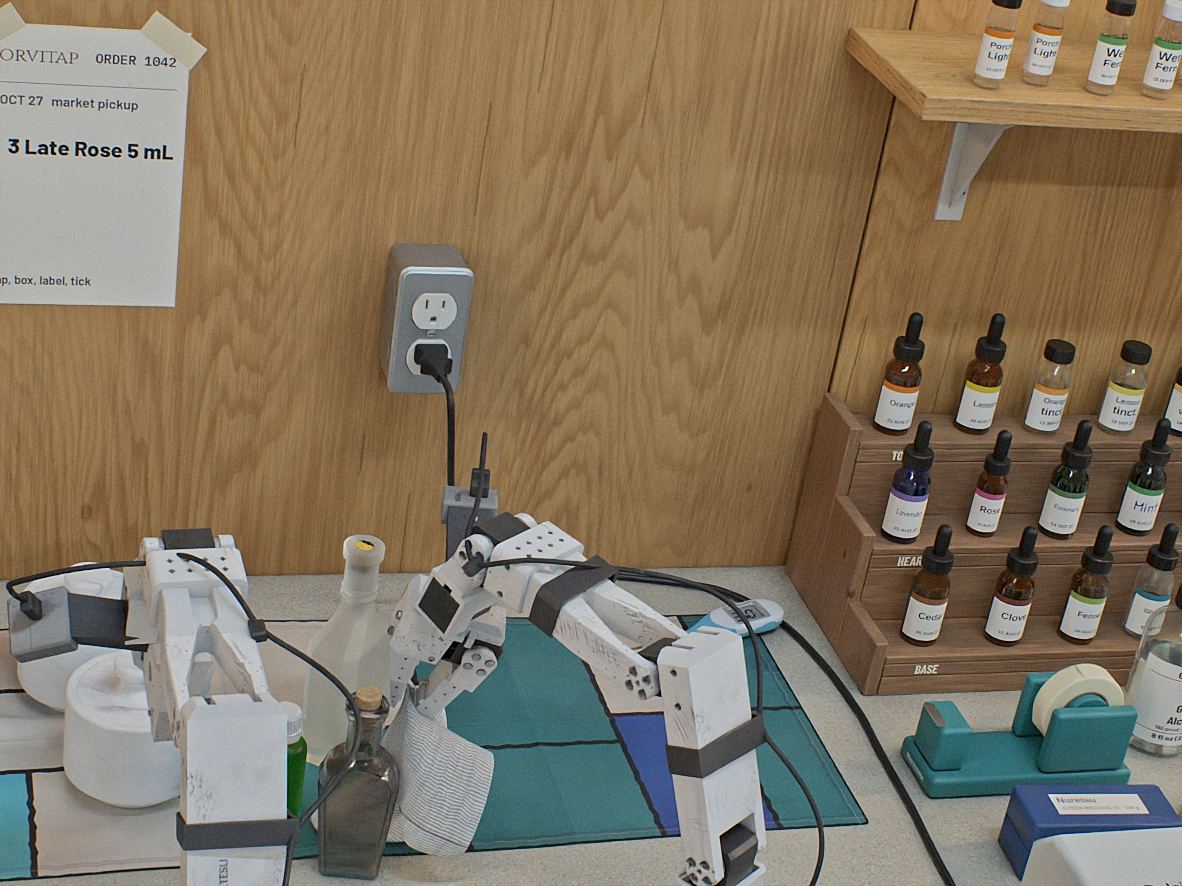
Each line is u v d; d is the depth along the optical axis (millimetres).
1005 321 1809
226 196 1570
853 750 1642
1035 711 1629
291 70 1535
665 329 1725
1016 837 1537
